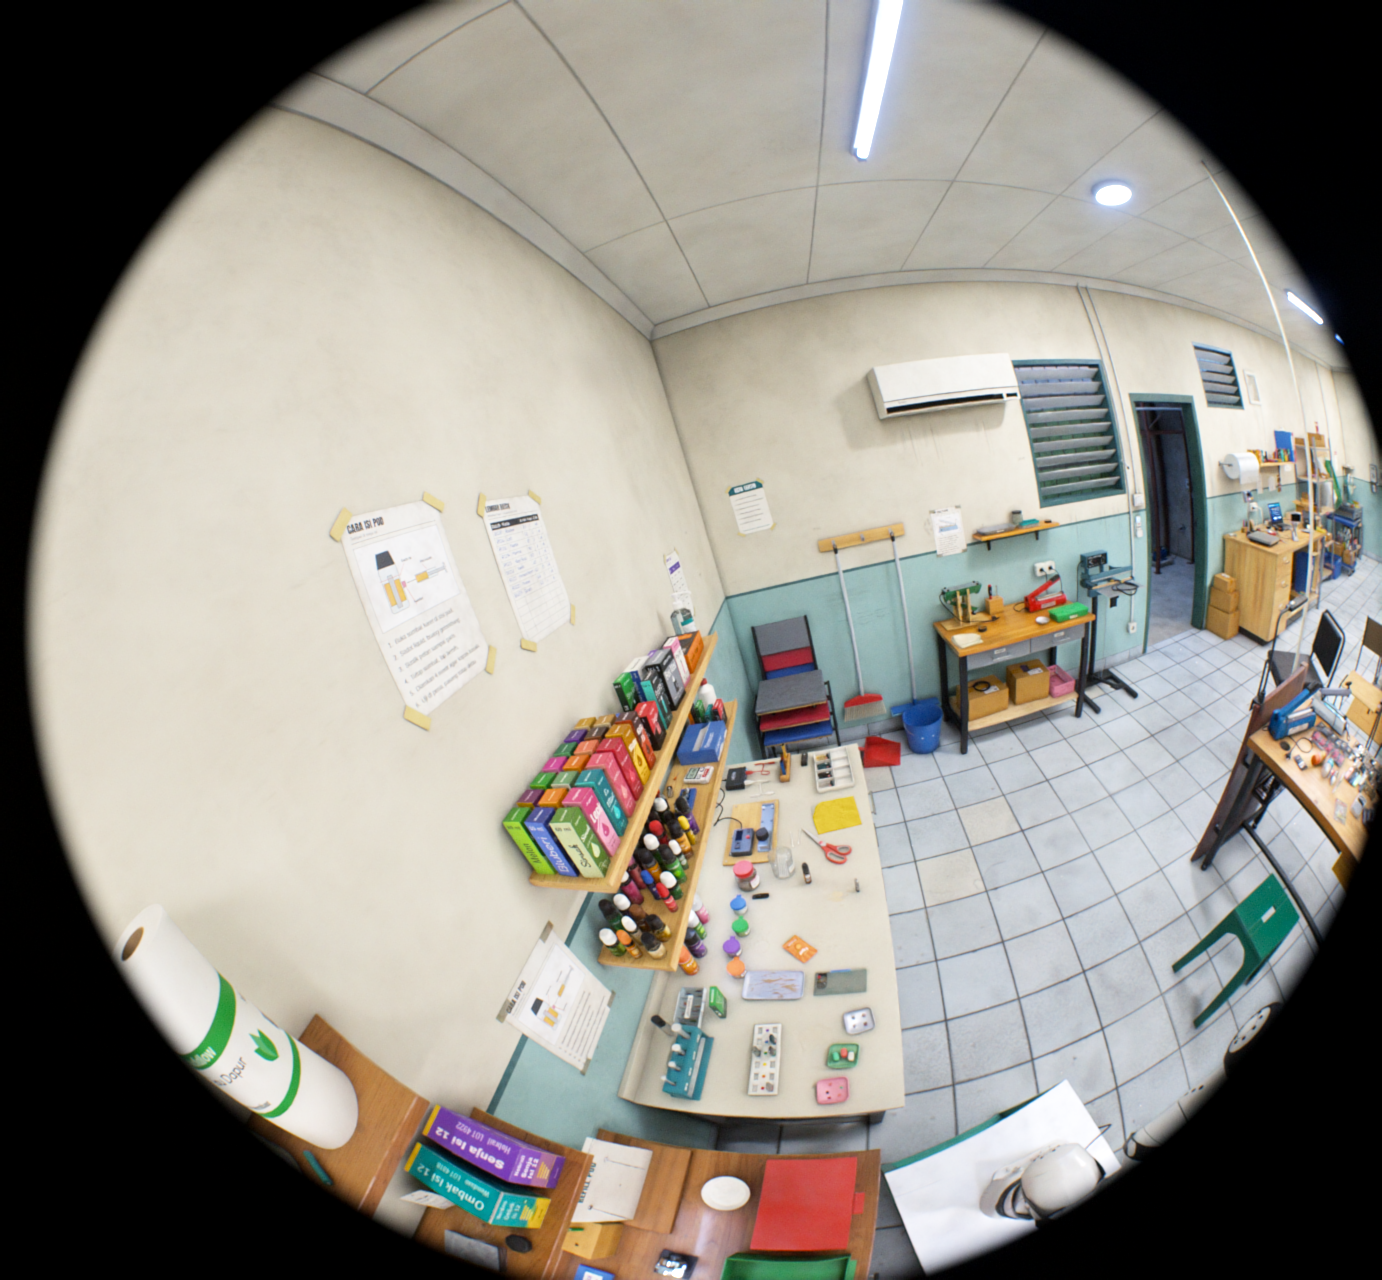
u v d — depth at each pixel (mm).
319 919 247
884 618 2662
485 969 438
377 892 341
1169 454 3131
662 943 713
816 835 1287
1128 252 950
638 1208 212
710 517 2624
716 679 2130
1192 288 942
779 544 2616
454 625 611
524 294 926
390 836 395
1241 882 530
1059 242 1148
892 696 2828
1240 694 1339
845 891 1035
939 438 2233
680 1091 503
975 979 1069
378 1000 256
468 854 511
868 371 2174
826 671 2841
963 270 1748
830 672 2839
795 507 2526
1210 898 626
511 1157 151
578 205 900
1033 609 2246
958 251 1513
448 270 604
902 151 728
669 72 379
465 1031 340
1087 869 1241
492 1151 152
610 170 761
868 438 2316
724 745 1372
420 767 482
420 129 302
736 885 1175
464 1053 312
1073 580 2331
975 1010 938
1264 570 1337
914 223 1262
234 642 249
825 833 1282
